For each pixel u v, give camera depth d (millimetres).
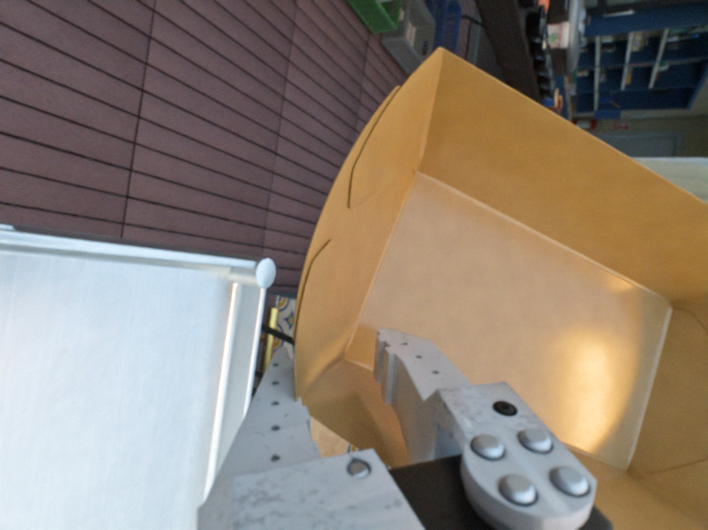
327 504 74
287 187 1874
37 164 1041
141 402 306
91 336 269
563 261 200
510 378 189
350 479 79
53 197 1079
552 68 2610
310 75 1922
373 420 136
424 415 110
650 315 211
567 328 198
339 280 149
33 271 237
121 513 302
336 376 148
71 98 1089
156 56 1275
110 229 1215
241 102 1586
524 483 74
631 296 209
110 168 1195
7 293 228
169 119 1337
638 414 205
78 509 275
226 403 373
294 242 1962
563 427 194
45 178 1083
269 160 1754
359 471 81
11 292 229
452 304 184
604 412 200
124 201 1241
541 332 194
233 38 1520
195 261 301
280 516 71
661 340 211
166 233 1374
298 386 115
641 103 6206
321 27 1952
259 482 77
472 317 186
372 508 74
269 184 1770
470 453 82
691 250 178
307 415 107
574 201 173
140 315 297
